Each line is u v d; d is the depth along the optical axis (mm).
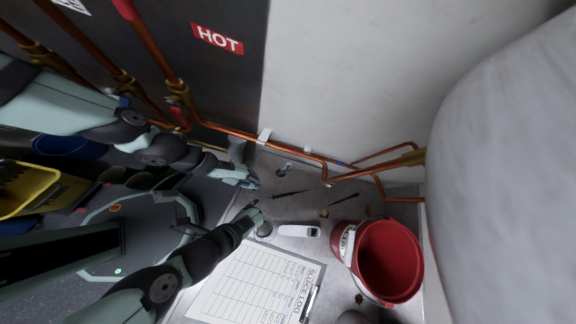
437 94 238
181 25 223
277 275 485
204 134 643
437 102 251
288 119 399
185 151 292
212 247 257
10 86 146
